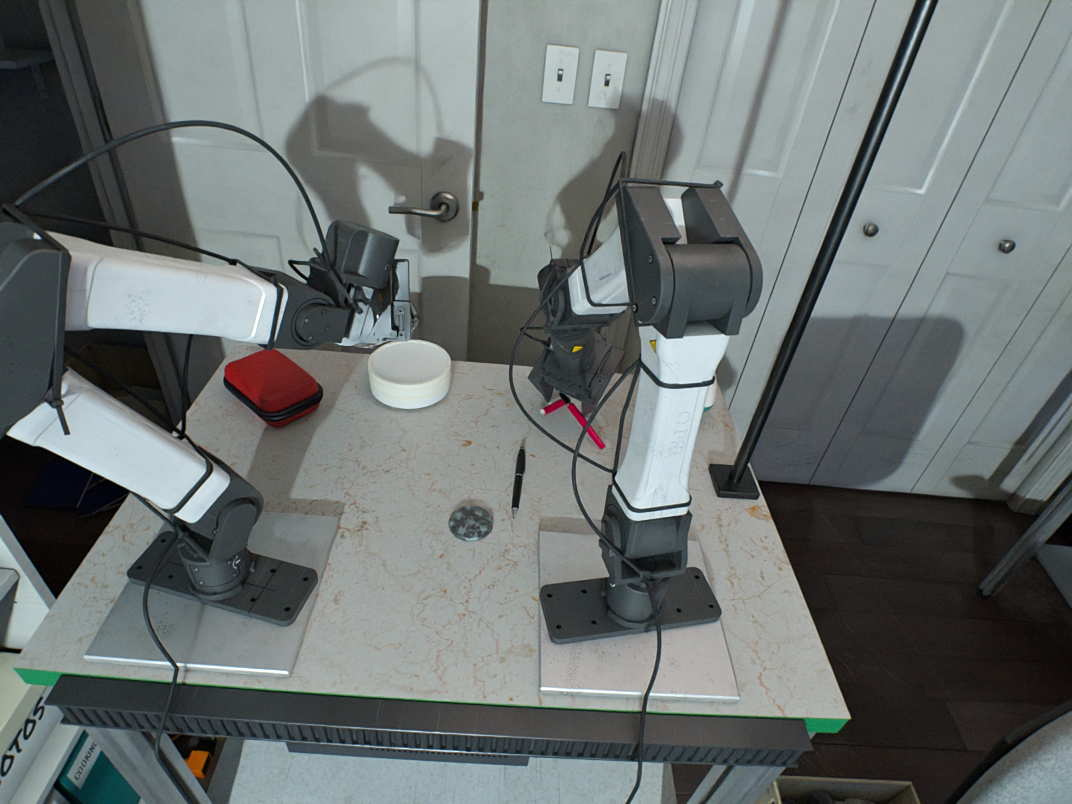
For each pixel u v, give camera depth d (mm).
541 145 1431
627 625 657
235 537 603
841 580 1808
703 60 1333
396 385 914
